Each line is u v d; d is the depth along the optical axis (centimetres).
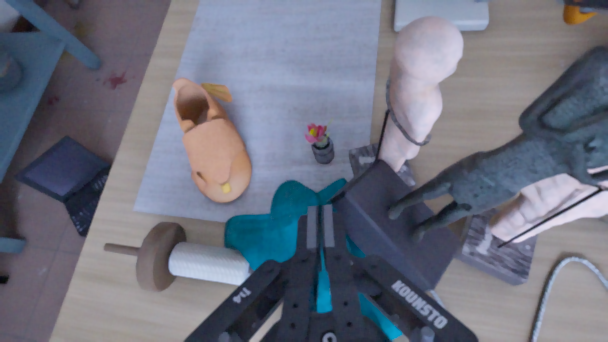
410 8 34.6
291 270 15.4
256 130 34.3
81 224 120.7
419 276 21.6
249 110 35.3
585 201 16.2
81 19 168.6
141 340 28.9
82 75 153.8
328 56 35.9
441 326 12.2
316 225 17.8
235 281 26.1
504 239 23.9
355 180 23.5
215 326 13.5
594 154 12.5
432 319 12.5
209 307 28.8
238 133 32.4
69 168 120.3
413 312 12.9
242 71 37.4
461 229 27.3
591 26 31.6
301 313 12.9
